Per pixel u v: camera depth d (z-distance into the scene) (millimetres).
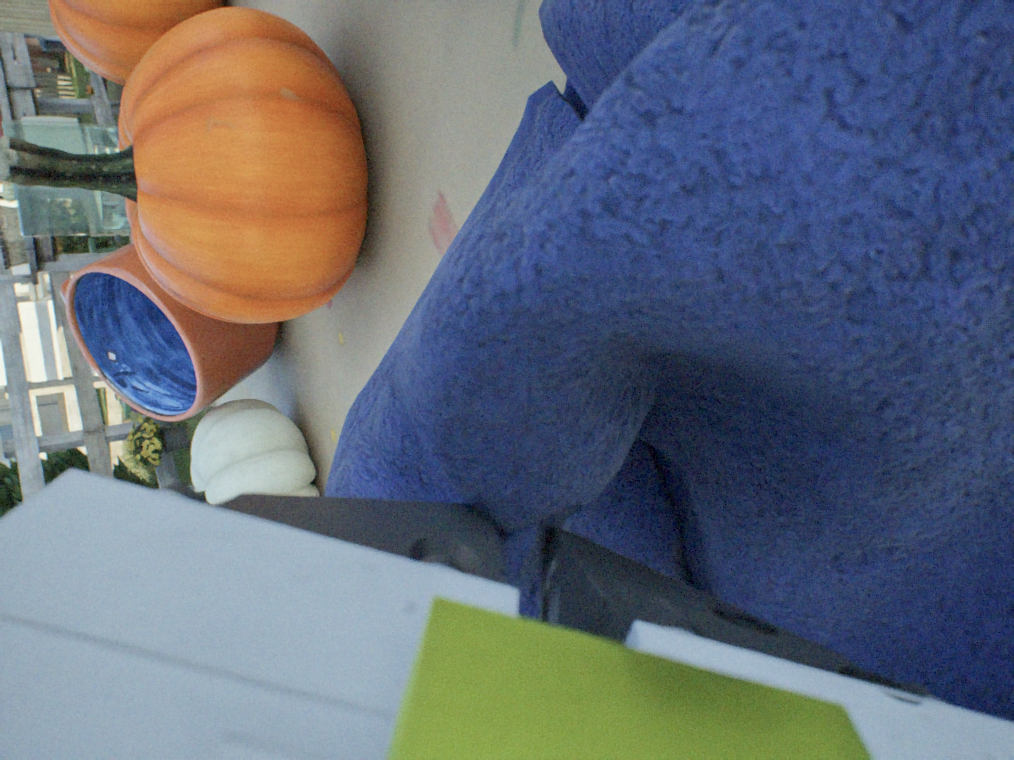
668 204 72
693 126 69
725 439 121
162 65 277
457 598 68
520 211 83
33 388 8379
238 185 274
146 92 277
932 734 70
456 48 253
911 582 116
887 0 63
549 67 212
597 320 84
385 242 324
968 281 71
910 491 101
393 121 300
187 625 56
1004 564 108
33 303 9087
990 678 114
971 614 114
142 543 63
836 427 95
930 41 63
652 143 71
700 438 129
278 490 423
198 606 58
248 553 66
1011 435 91
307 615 60
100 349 458
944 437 89
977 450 93
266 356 467
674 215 72
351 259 319
